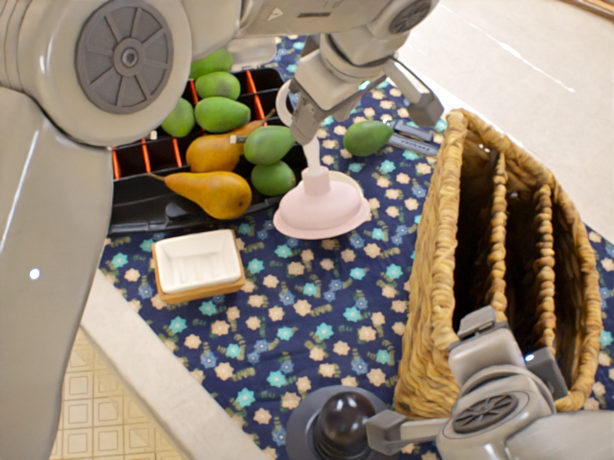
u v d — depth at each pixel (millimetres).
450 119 837
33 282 323
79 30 295
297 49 1298
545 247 849
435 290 693
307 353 924
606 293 989
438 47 1317
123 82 318
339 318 957
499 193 837
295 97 1219
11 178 302
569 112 1221
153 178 1034
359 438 759
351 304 971
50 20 284
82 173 327
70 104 303
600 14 1401
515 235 981
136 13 312
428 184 1106
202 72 1101
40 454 349
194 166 1022
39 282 326
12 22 301
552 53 1321
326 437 777
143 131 340
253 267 1004
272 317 956
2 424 326
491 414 362
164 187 1059
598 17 1404
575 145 1171
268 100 1146
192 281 960
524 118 1207
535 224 886
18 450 336
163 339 931
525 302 904
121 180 1017
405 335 896
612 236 1055
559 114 1216
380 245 1032
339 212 748
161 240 1028
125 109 324
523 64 1297
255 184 1041
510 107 1222
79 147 322
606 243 1044
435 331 666
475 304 848
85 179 330
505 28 1363
